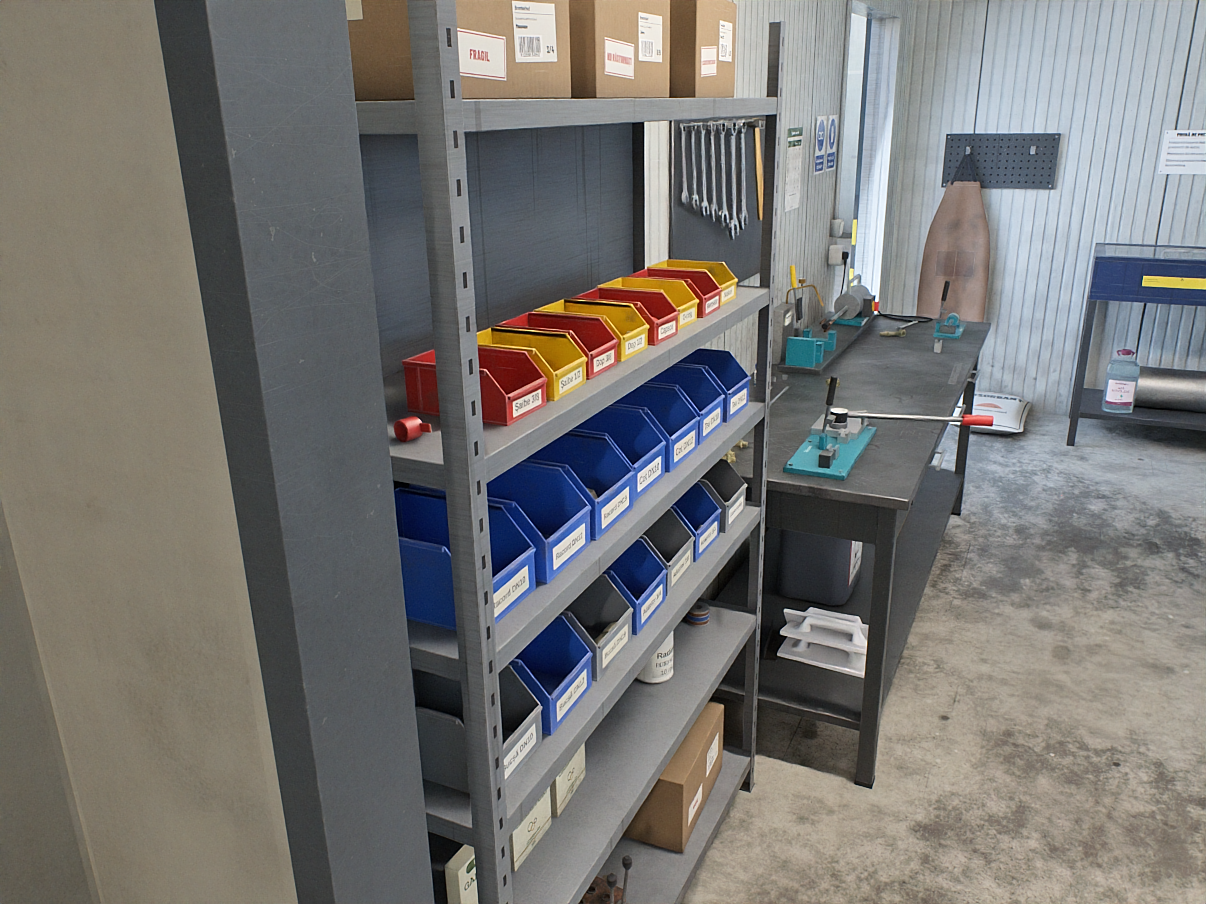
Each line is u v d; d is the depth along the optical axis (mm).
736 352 3315
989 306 5746
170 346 842
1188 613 3530
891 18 5178
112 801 1128
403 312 1556
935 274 5743
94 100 790
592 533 1577
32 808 1114
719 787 2516
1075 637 3388
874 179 5472
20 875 1112
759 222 3314
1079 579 3793
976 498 4579
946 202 5608
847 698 2725
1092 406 5273
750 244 3255
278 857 1016
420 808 1114
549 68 1282
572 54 1415
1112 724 2916
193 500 894
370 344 924
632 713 2088
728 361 2257
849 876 2364
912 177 5707
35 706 1101
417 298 1585
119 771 1100
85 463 948
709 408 2021
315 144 824
